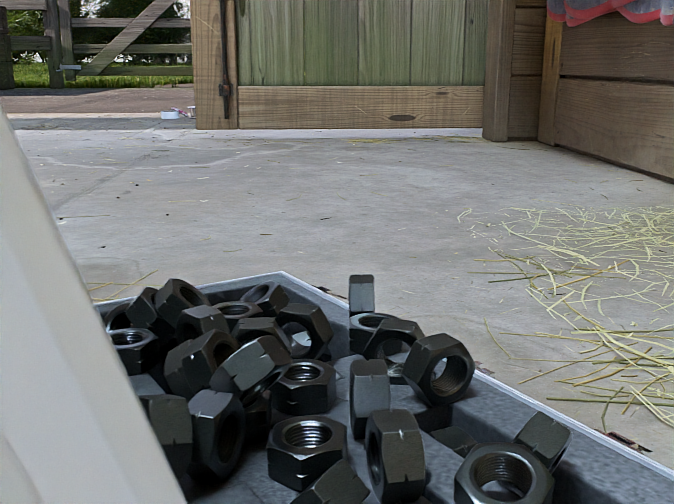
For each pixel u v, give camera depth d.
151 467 0.152
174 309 0.476
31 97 5.139
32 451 0.139
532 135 2.254
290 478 0.326
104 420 0.144
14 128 2.731
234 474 0.339
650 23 1.529
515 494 0.323
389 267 0.881
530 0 2.145
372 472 0.327
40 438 0.140
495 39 2.206
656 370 0.587
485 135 2.338
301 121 2.357
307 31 2.317
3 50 6.536
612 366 0.594
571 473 0.341
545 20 2.163
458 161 1.819
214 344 0.400
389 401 0.357
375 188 1.431
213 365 0.391
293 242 1.003
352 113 2.359
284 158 1.878
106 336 0.141
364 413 0.356
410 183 1.490
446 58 2.365
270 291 0.559
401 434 0.307
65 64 6.802
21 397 0.136
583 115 1.894
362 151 2.024
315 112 2.352
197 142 2.252
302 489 0.323
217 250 0.961
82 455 0.145
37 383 0.137
